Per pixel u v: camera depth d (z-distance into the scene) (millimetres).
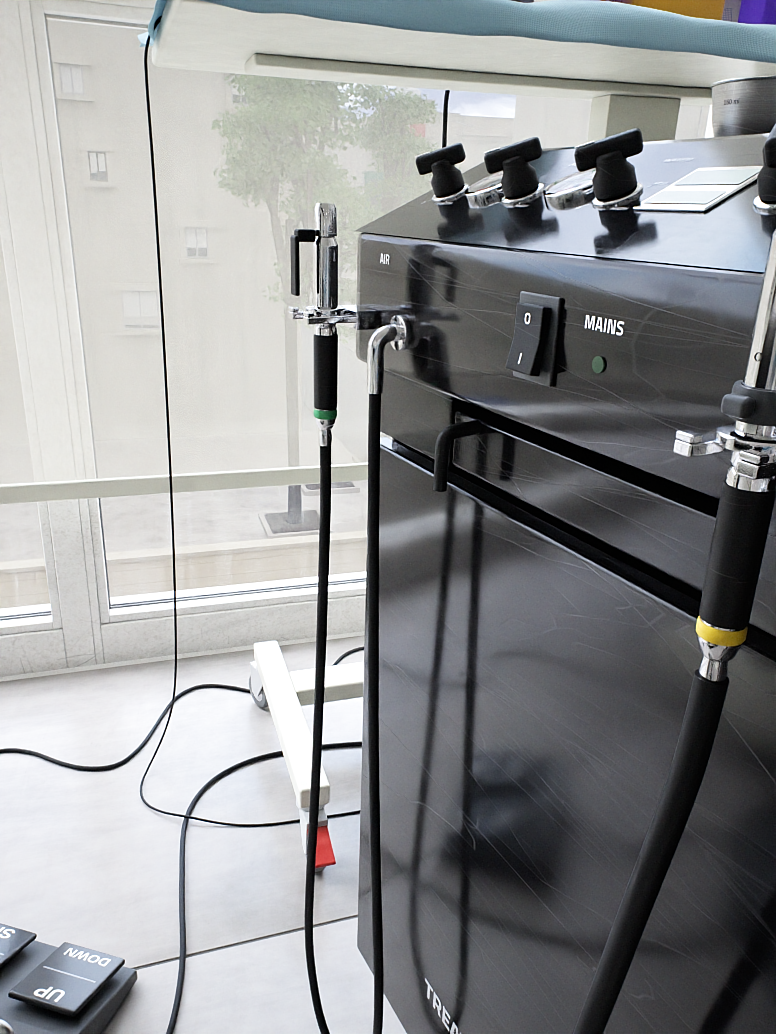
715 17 899
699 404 341
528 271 424
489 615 549
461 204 548
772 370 265
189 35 849
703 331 334
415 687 660
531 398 436
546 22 771
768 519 285
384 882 774
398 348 544
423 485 601
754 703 370
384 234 558
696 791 329
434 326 510
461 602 578
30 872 1072
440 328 505
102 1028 868
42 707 1407
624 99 1092
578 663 474
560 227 438
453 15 744
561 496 465
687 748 322
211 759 1290
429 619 623
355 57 938
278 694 1244
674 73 991
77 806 1186
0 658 1469
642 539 415
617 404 382
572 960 523
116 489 1298
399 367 557
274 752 1299
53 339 1312
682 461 353
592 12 795
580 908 508
